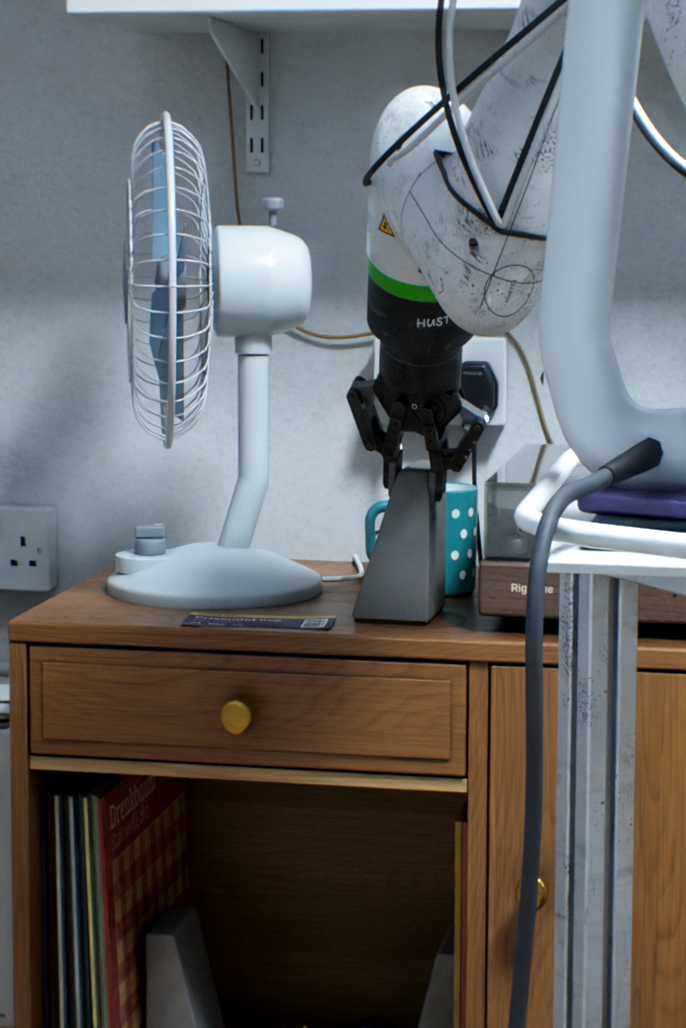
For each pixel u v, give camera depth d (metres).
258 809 2.465
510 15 2.163
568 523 0.778
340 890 2.457
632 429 0.881
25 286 2.491
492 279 1.717
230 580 2.148
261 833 2.467
